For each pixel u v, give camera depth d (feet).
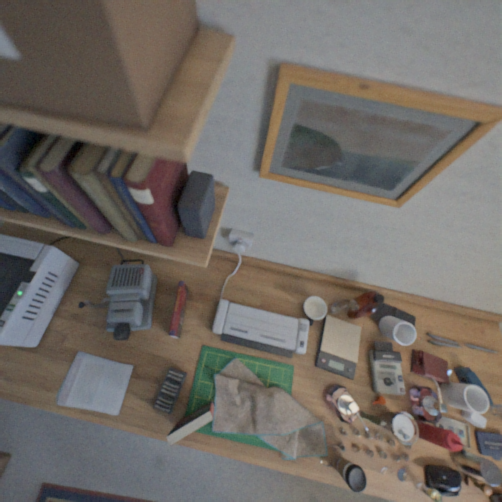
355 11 1.068
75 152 1.448
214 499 4.488
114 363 3.121
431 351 3.456
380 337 3.490
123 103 0.802
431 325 3.610
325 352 3.285
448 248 2.433
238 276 3.730
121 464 4.607
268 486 4.614
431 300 3.568
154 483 4.525
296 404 2.998
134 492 4.456
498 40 1.051
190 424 2.391
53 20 0.622
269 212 2.555
